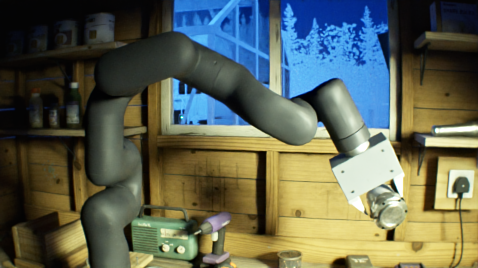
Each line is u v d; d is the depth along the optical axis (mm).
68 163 1531
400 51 1144
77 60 1423
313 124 703
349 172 765
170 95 1369
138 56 680
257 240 1276
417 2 1127
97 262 787
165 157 1406
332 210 1267
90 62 1457
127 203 841
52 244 1063
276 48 1250
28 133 1275
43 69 1528
